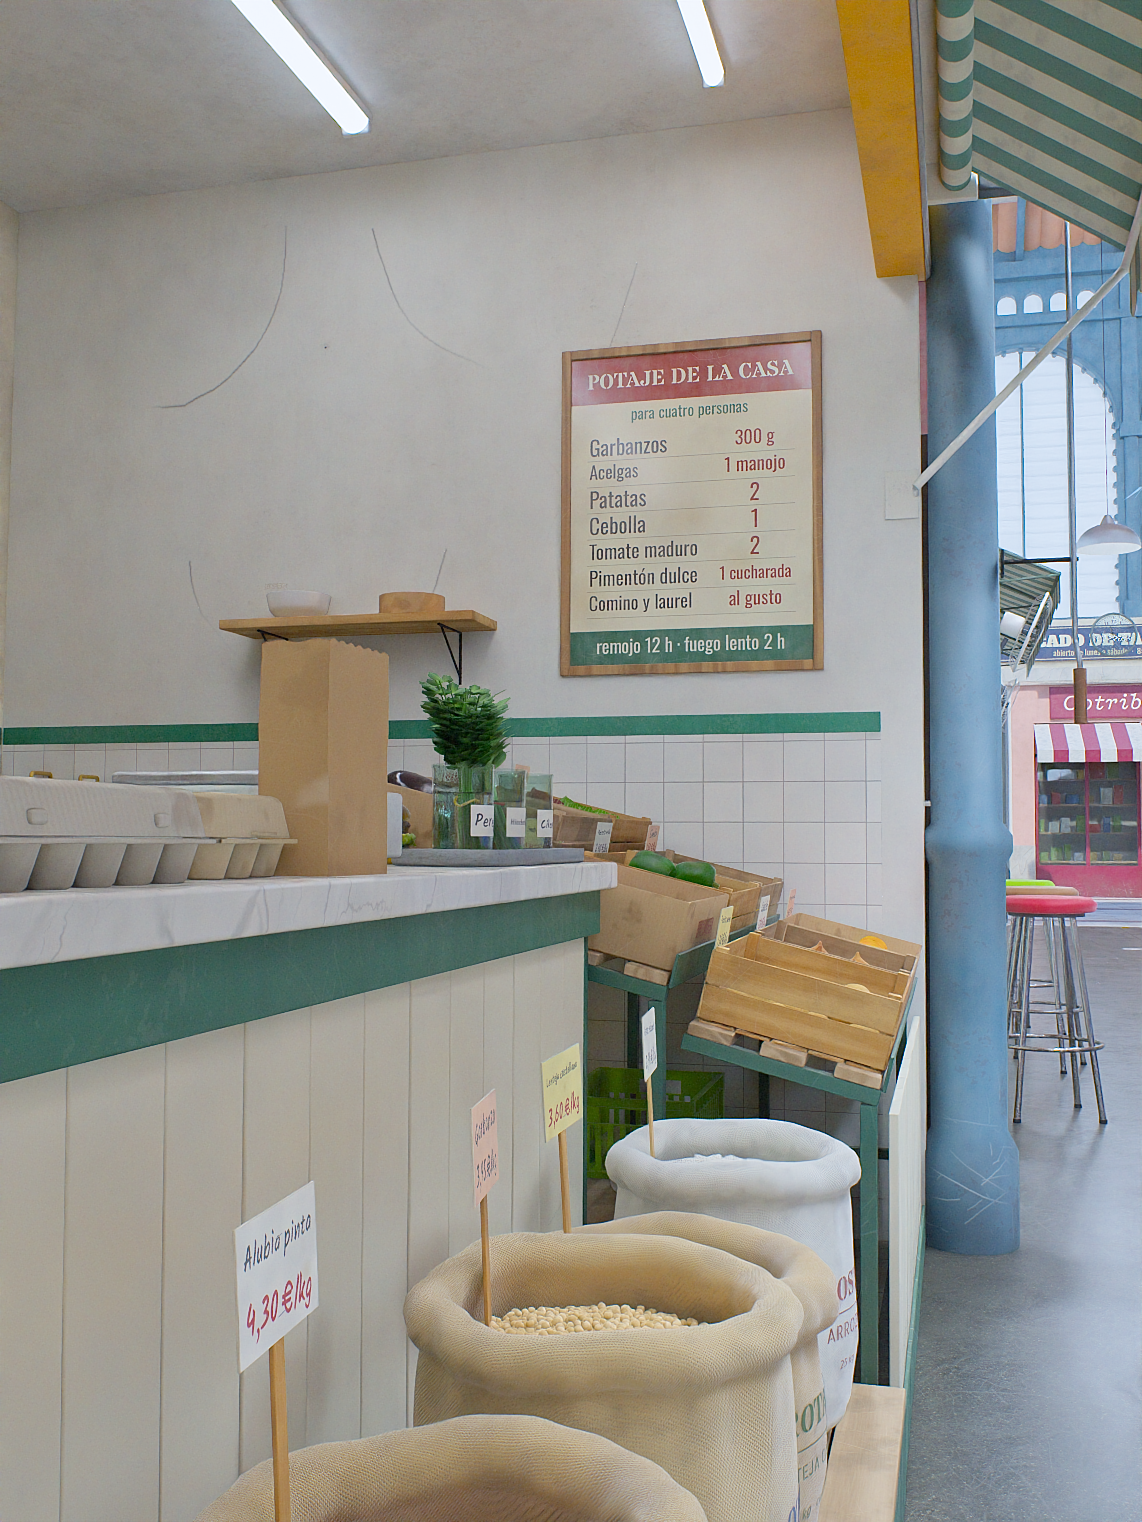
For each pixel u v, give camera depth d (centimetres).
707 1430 111.0
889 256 341.2
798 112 361.7
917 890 343.7
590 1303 139.4
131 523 404.9
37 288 417.6
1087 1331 277.7
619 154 373.5
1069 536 1659.5
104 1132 96.5
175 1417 104.8
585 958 221.5
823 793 350.4
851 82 262.4
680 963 224.9
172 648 399.3
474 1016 170.8
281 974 117.7
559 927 199.9
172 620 399.8
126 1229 98.9
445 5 315.5
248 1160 116.0
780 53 334.3
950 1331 277.9
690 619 360.9
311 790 132.1
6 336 415.2
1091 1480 212.2
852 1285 188.8
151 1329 101.8
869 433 352.7
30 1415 88.2
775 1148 207.4
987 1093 334.2
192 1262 107.5
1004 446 1689.1
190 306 404.0
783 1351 115.8
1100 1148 445.0
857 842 347.6
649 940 226.7
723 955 223.6
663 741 361.4
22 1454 87.3
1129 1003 847.3
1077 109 284.0
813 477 353.9
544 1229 198.5
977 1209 330.2
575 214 375.7
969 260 346.0
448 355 382.8
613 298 371.7
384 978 138.8
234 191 402.4
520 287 378.6
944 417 346.2
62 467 411.9
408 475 383.8
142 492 404.6
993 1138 333.6
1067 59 269.3
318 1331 128.3
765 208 362.6
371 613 384.3
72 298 414.3
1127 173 295.6
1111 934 1484.0
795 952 259.6
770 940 260.9
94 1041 92.0
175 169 393.8
